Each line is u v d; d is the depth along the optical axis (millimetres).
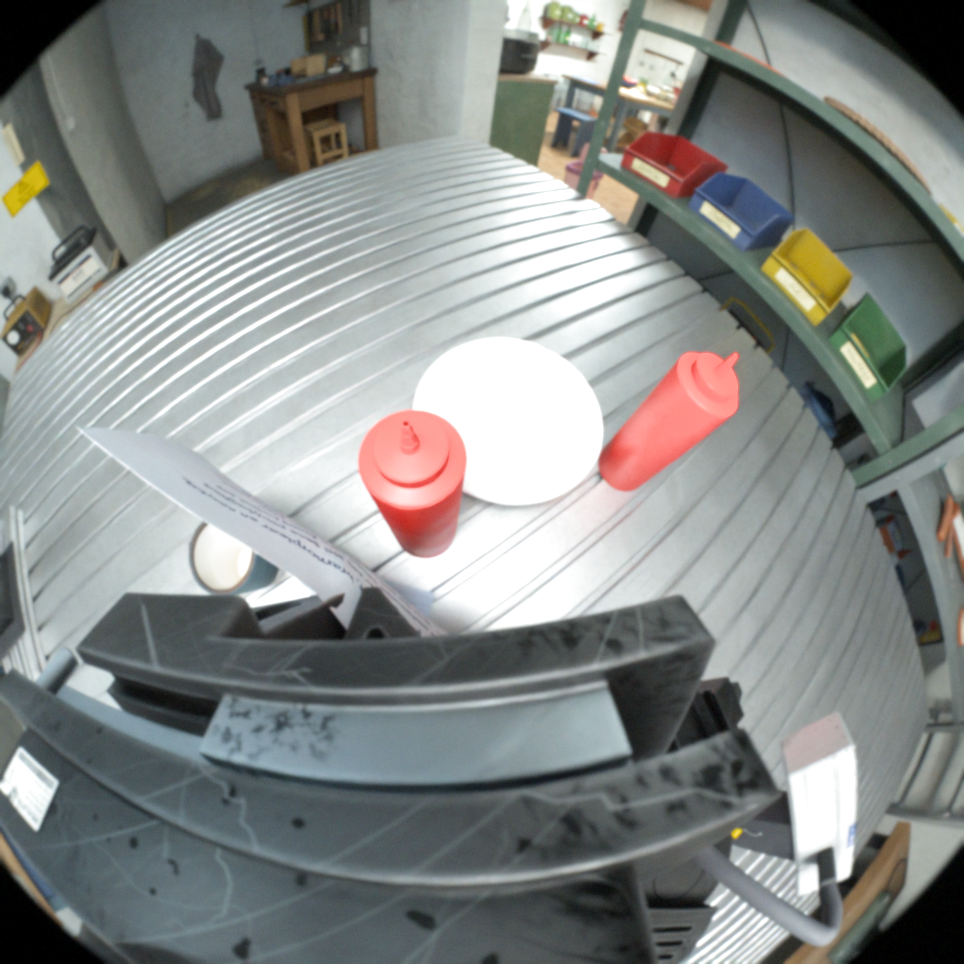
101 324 396
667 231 891
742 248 490
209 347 384
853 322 479
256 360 380
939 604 297
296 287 428
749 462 390
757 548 349
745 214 568
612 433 382
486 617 317
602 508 350
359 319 411
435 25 756
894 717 254
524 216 528
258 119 1685
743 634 312
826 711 274
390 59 1081
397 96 1299
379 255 460
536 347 365
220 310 408
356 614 78
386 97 1357
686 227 536
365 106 1433
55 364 362
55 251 505
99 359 369
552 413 360
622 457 316
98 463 314
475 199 540
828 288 492
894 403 429
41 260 503
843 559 354
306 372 378
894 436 388
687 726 143
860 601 332
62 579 254
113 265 727
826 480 398
